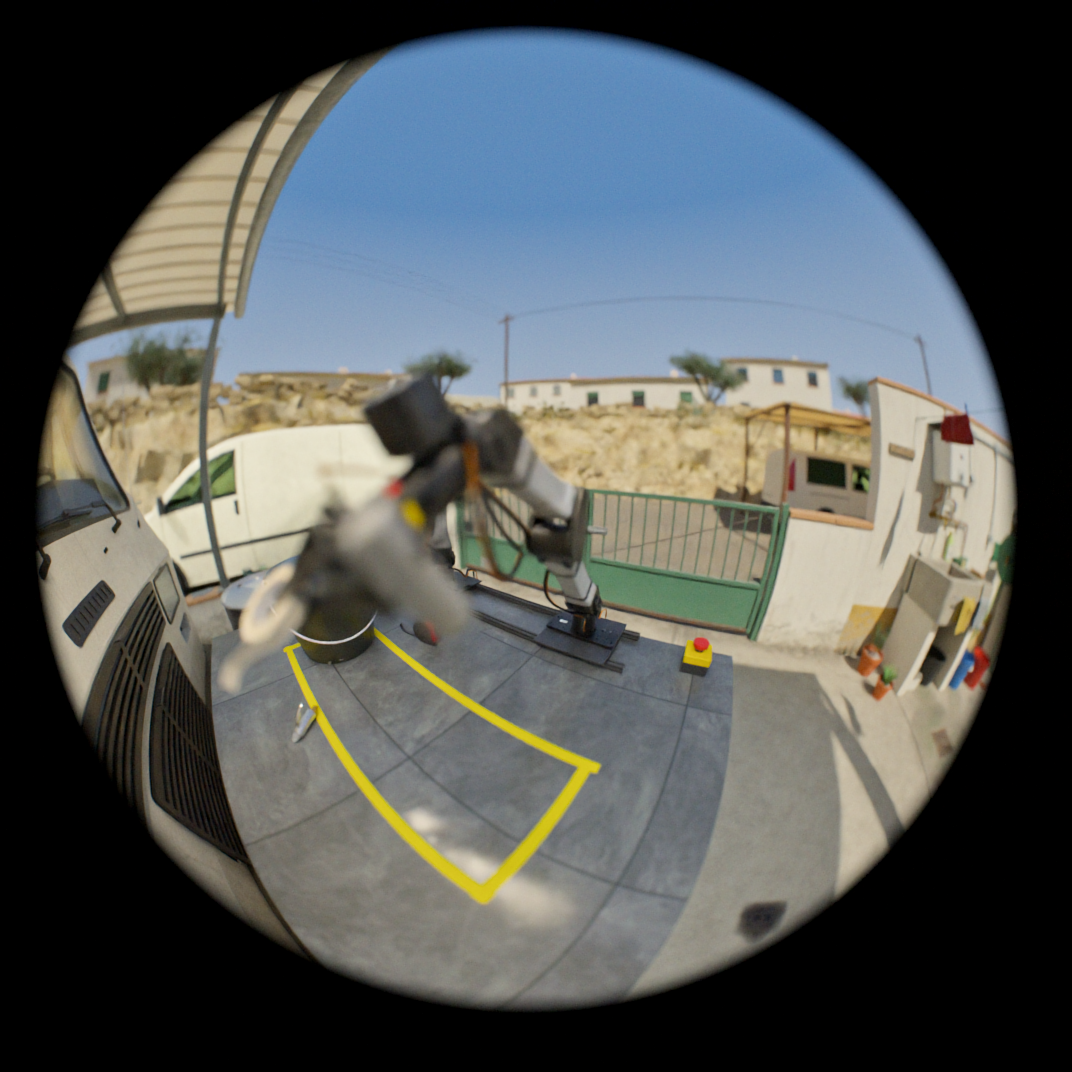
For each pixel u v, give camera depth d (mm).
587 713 465
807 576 1220
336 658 548
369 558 117
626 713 453
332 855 120
